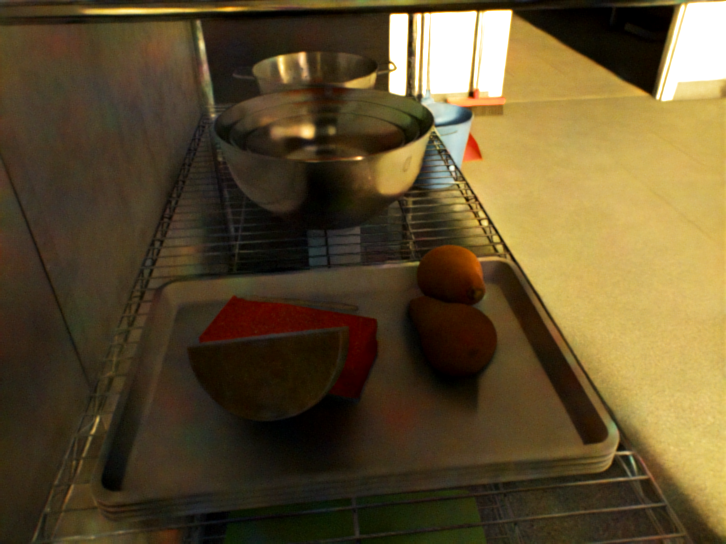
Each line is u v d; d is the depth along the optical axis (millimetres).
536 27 4806
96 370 598
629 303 1593
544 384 525
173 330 596
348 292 648
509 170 2362
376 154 684
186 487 410
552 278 1700
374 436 477
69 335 545
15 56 482
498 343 573
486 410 499
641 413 1259
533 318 582
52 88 548
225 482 413
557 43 4297
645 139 2632
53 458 498
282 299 550
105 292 644
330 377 456
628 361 1397
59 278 528
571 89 3307
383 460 456
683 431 1216
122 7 151
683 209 2055
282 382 464
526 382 527
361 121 898
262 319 533
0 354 427
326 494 427
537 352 560
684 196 2141
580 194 2167
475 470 428
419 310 560
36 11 149
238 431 483
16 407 444
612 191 2185
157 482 442
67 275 550
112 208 686
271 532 850
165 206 882
